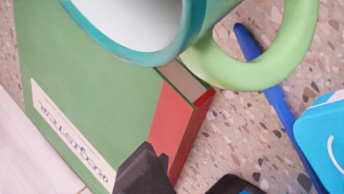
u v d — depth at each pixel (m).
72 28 0.443
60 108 0.580
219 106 0.390
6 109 0.784
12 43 0.656
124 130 0.482
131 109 0.446
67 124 0.593
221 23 0.334
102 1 0.211
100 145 0.551
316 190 0.343
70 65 0.491
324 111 0.276
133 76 0.410
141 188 0.091
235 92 0.365
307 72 0.301
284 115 0.327
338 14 0.260
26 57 0.571
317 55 0.288
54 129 0.641
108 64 0.431
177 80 0.385
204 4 0.155
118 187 0.107
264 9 0.299
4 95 0.793
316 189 0.343
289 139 0.349
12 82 0.751
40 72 0.564
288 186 0.381
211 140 0.426
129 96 0.435
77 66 0.480
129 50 0.195
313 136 0.291
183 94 0.381
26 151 0.763
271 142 0.366
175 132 0.411
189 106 0.374
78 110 0.541
